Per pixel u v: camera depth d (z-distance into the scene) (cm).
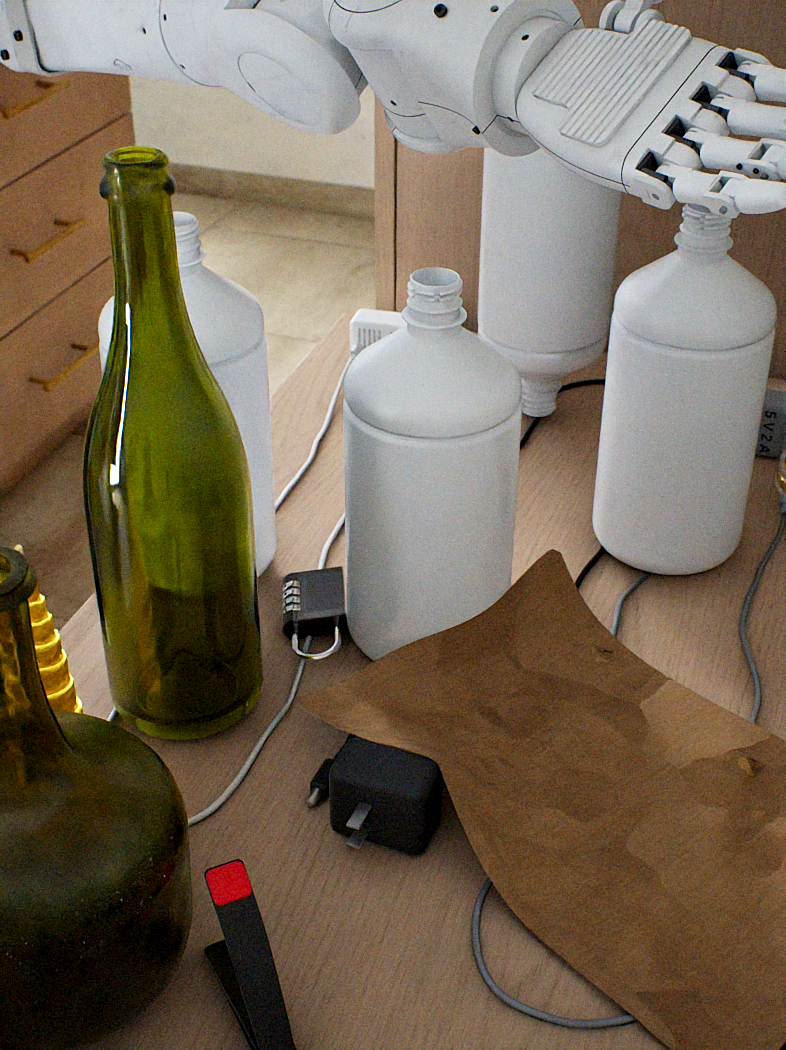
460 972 62.6
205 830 69.7
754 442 84.2
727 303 78.4
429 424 69.8
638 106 62.5
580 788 71.8
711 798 71.2
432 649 77.0
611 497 86.4
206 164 345.3
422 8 67.1
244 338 77.3
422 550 73.9
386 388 70.6
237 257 317.9
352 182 334.9
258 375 79.5
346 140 329.8
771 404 98.0
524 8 66.3
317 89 73.9
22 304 218.4
